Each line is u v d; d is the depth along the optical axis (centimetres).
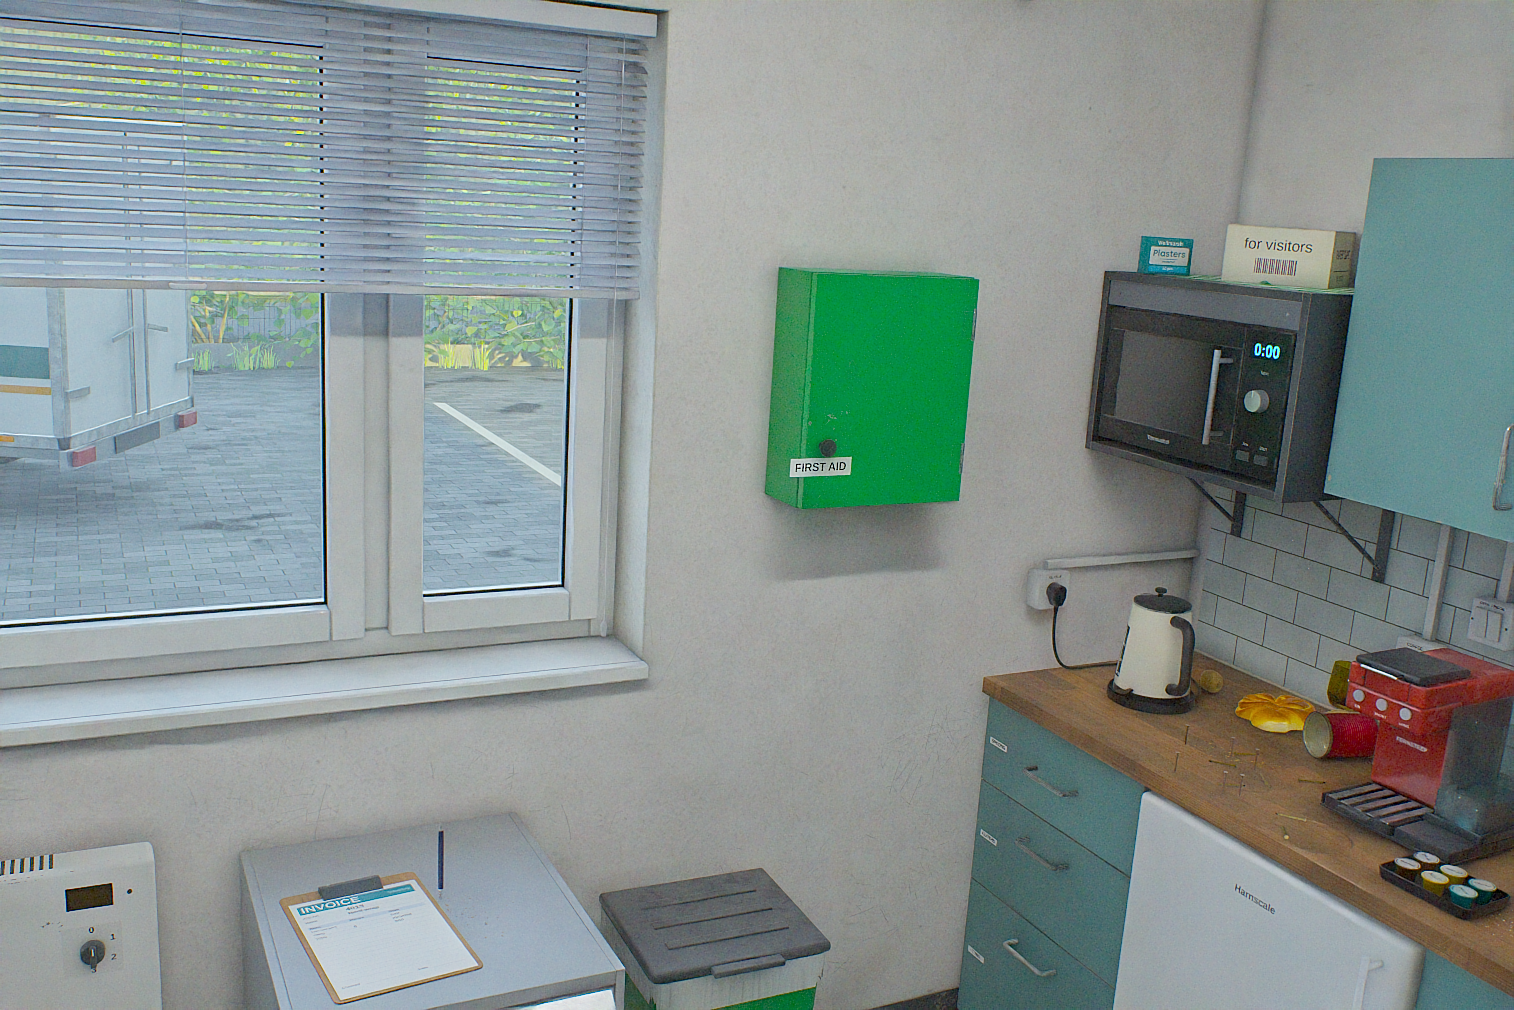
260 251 220.7
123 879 220.1
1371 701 230.2
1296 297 241.9
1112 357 286.7
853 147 259.9
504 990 201.2
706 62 243.1
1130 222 293.3
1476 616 251.7
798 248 259.5
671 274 249.3
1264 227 261.4
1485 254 217.3
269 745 235.7
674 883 272.2
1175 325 269.8
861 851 299.1
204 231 217.6
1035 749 284.7
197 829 233.4
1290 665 297.9
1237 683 301.8
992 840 299.7
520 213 238.5
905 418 260.6
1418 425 229.9
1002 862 296.8
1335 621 286.5
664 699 268.5
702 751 275.1
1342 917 212.6
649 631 263.7
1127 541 313.4
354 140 224.3
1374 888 209.8
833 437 254.5
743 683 275.8
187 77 211.3
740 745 278.8
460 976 204.0
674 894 267.9
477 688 247.3
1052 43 274.4
